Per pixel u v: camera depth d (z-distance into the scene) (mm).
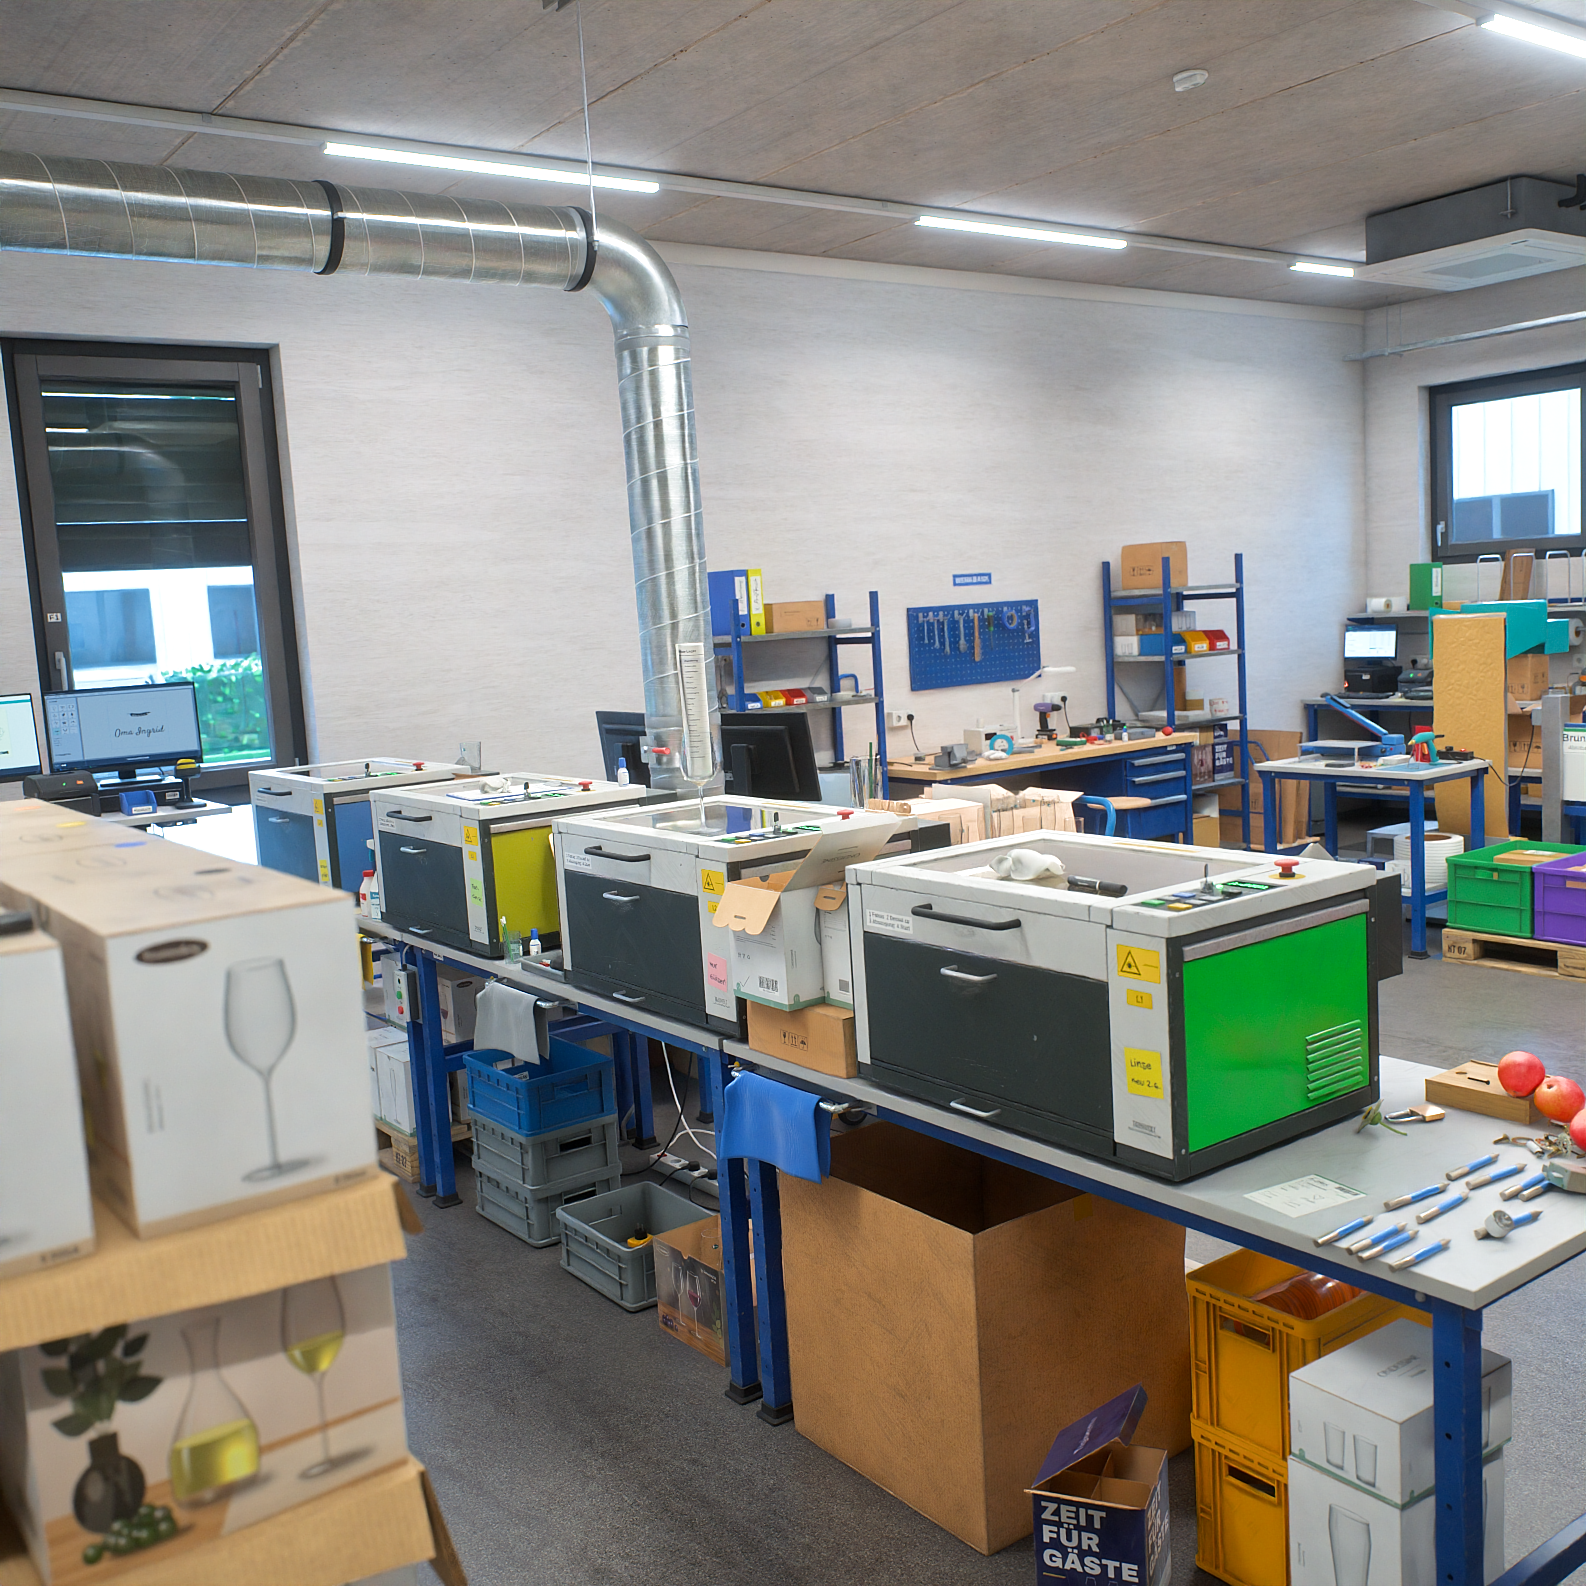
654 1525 3089
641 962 3641
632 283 4650
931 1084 2847
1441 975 6851
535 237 4438
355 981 1215
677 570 4764
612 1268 4087
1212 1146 2448
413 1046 4891
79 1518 1117
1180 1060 2388
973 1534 2947
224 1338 1170
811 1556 2958
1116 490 9685
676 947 3507
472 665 7236
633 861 3534
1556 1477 3067
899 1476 3118
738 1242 3515
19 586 6103
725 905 3206
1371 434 11108
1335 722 11137
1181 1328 3207
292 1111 1192
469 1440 3453
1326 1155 2518
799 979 3127
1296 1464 2281
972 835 5206
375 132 5727
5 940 1111
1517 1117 2614
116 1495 1131
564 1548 3031
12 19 4500
